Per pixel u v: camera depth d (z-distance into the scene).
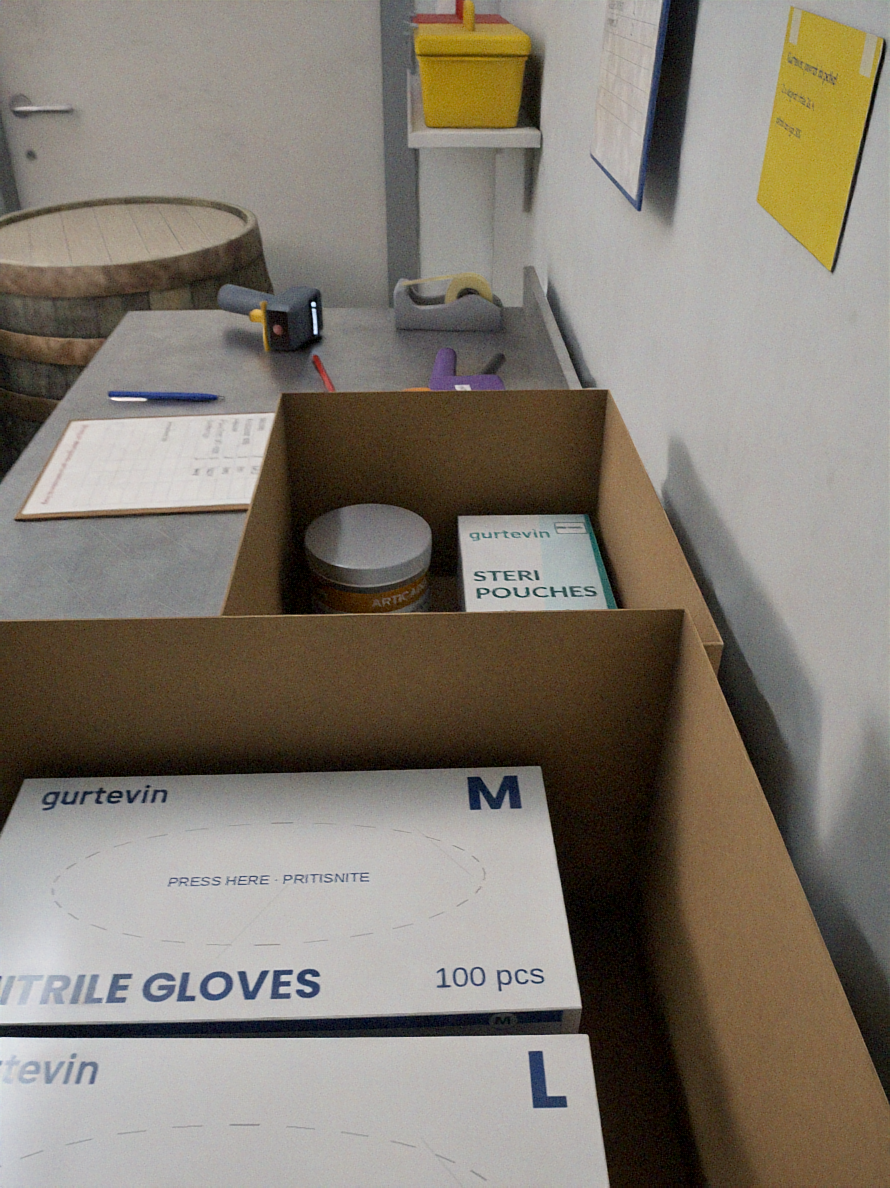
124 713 0.439
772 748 0.547
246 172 2.317
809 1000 0.285
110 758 0.454
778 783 0.538
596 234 1.039
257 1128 0.312
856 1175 0.252
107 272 1.666
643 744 0.461
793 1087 0.297
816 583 0.483
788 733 0.523
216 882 0.395
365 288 2.486
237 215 2.013
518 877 0.398
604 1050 0.472
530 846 0.411
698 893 0.401
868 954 0.429
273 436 0.678
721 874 0.370
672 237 0.736
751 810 0.335
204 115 2.242
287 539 0.744
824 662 0.475
